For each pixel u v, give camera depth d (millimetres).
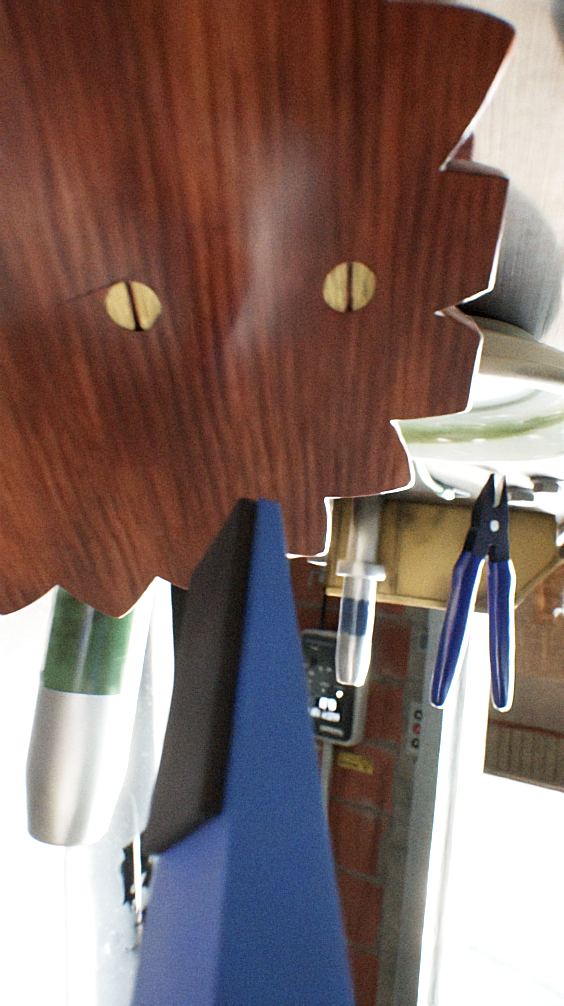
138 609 150
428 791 2276
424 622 2672
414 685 2651
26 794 145
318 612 2933
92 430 98
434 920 2373
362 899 2637
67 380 92
